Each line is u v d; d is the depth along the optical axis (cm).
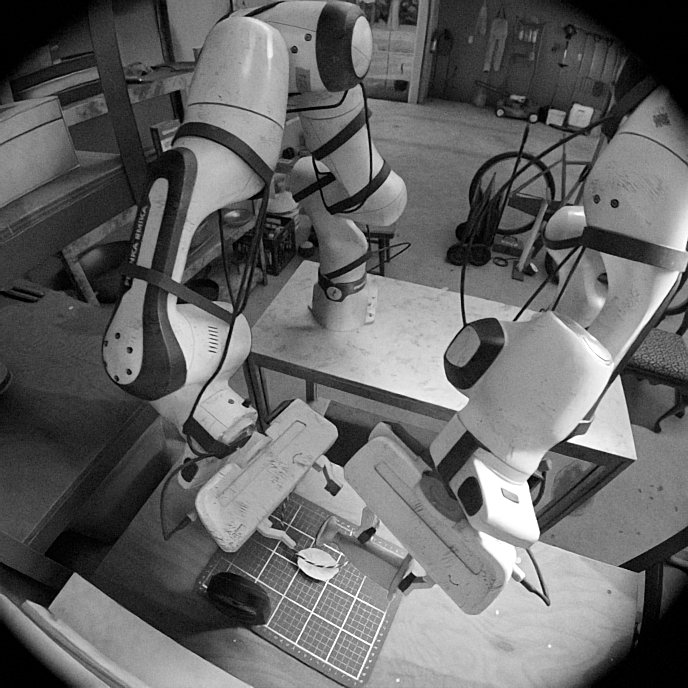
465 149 467.7
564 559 58.3
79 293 124.9
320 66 39.8
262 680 46.8
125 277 35.4
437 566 35.2
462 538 33.8
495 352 34.8
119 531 75.2
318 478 68.9
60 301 79.6
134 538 60.1
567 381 28.4
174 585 55.3
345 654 49.2
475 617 52.7
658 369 148.5
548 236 64.9
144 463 75.9
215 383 47.0
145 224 34.4
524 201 278.2
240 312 43.5
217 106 34.6
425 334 93.7
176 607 53.0
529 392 29.6
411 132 514.9
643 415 176.9
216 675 38.1
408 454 39.4
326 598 54.6
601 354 28.5
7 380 61.9
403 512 37.8
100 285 146.4
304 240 290.2
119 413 59.2
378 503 39.5
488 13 574.7
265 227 277.7
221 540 38.5
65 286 161.1
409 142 478.9
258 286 247.0
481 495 28.8
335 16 36.6
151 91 121.3
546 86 618.6
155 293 34.3
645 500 145.0
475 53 630.5
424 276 258.3
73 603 42.2
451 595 34.1
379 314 98.9
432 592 55.5
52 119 38.0
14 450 53.4
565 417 29.1
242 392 184.8
